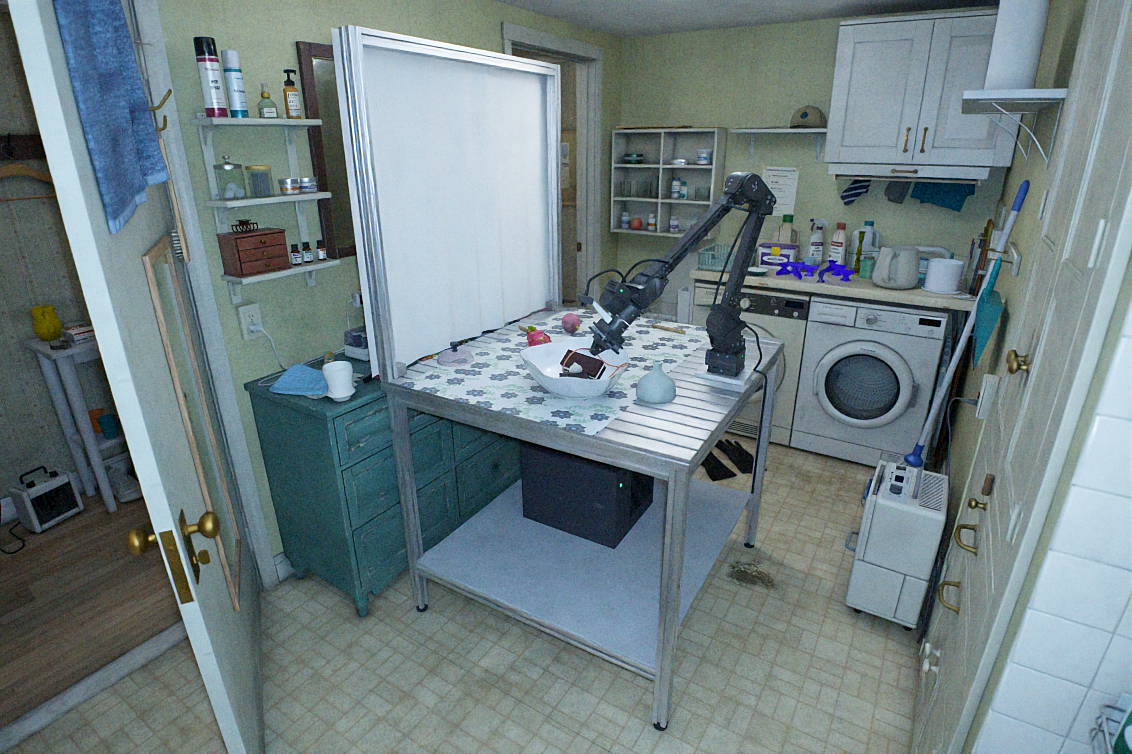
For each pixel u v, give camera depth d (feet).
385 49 5.178
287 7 6.134
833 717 5.535
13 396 8.339
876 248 10.213
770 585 7.272
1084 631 2.723
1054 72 5.704
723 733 5.412
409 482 6.346
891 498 6.202
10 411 8.339
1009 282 6.225
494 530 7.144
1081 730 2.856
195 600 3.858
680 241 5.249
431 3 7.728
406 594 7.190
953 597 4.864
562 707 5.702
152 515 3.573
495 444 8.322
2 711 5.543
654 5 9.093
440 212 6.311
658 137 12.155
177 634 6.532
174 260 5.345
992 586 3.430
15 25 2.613
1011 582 3.050
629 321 5.160
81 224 2.971
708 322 5.755
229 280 5.981
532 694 5.844
